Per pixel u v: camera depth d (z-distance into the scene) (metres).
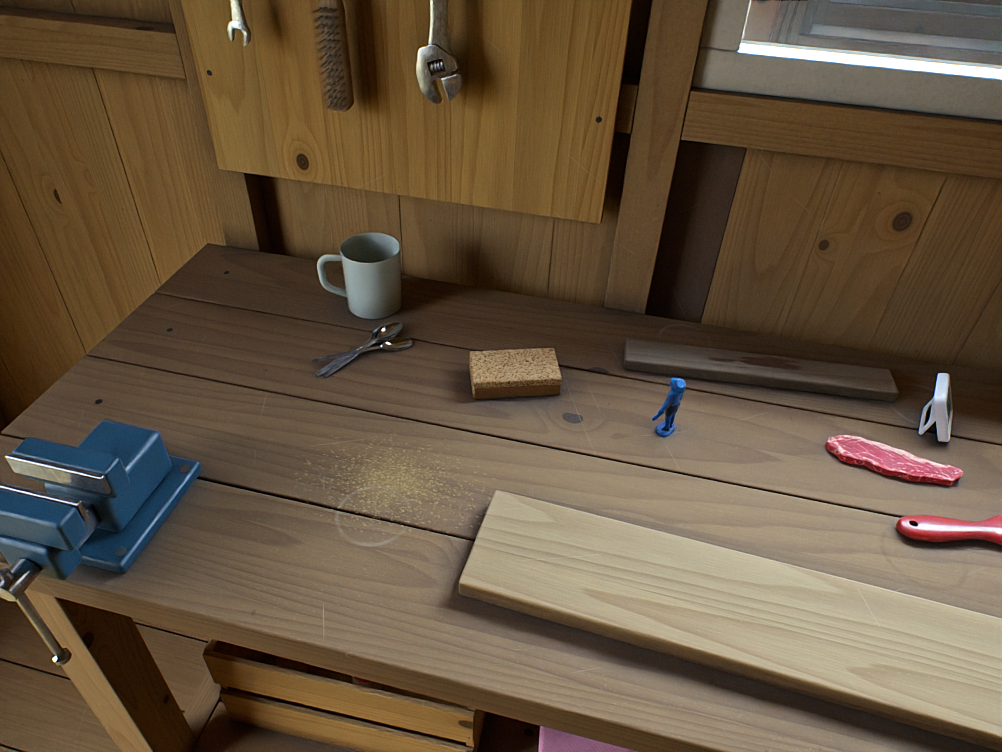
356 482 0.796
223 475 0.799
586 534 0.724
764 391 0.931
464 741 1.094
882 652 0.636
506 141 0.928
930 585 0.716
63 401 0.882
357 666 0.654
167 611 0.680
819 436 0.871
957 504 0.796
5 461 0.806
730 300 1.057
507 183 0.964
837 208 0.935
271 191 1.136
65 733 1.426
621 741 0.620
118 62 1.014
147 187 1.191
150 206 1.215
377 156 0.987
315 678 1.074
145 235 1.258
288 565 0.713
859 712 0.617
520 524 0.732
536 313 1.048
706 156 0.935
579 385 0.930
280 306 1.044
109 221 1.256
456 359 0.963
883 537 0.759
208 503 0.769
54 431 0.843
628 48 0.878
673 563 0.701
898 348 1.039
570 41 0.834
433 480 0.802
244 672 1.105
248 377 0.924
